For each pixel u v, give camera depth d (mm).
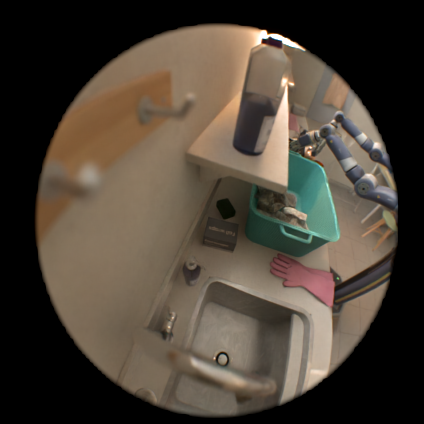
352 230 2118
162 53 177
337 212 2287
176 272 562
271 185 345
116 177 187
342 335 1310
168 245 449
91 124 115
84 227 160
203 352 662
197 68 278
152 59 167
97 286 205
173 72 217
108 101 121
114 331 279
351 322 1386
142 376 399
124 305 296
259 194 875
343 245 1939
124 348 342
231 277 611
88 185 71
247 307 697
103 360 253
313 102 1957
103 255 203
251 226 632
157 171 275
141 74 163
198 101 337
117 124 141
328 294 598
